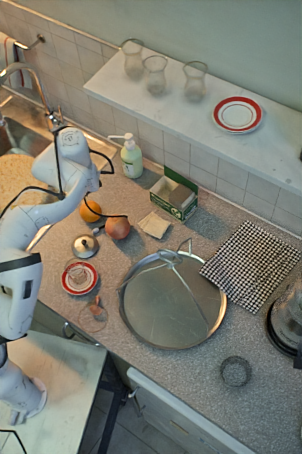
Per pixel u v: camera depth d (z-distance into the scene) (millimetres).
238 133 1116
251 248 1527
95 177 1320
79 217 1640
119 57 1295
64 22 1440
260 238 1542
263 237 1543
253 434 1268
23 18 1534
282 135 1123
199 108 1184
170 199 1545
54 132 1171
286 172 1072
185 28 1176
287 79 1109
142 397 1617
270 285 1464
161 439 2124
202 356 1378
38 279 1052
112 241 1584
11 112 1900
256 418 1286
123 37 1334
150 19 1223
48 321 2050
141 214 1626
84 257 1555
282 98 1160
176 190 1543
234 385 1318
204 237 1565
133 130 1645
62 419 1498
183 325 1423
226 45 1140
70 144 1164
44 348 1613
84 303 1485
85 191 1161
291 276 1476
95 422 2180
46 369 1578
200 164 1559
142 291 1485
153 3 1177
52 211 1101
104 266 1542
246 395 1317
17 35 1629
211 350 1384
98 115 1707
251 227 1564
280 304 1294
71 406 1515
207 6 1088
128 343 1413
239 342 1389
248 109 1152
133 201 1654
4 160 1703
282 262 1497
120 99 1220
